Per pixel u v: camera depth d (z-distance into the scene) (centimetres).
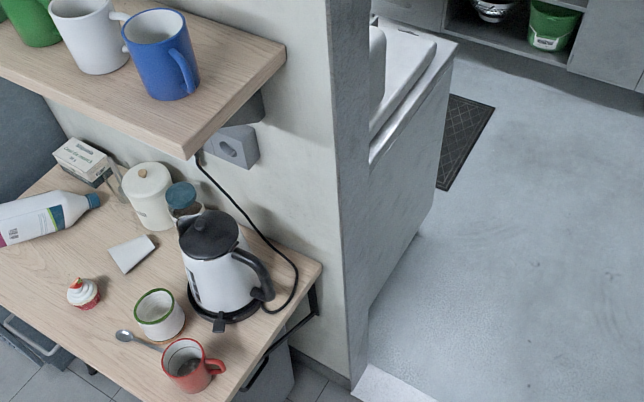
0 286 131.5
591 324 197.9
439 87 158.4
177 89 75.8
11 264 135.1
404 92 141.6
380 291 210.6
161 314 123.7
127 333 121.9
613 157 244.4
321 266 130.8
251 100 93.8
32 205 131.4
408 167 163.0
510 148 250.9
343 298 138.5
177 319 117.8
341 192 104.4
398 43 149.8
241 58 82.3
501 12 268.6
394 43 149.9
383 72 126.6
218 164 123.0
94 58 79.1
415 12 278.5
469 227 226.1
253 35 85.6
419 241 223.3
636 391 182.9
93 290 124.6
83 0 80.2
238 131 104.5
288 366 174.8
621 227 222.0
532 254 216.7
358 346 168.4
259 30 84.9
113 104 77.7
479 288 209.1
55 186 149.8
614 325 197.2
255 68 80.7
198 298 119.1
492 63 287.3
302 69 86.1
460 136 256.6
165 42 69.9
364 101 96.8
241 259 108.3
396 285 211.8
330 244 121.9
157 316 123.4
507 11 281.3
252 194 124.6
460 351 194.6
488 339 196.7
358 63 88.5
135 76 81.1
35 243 138.6
